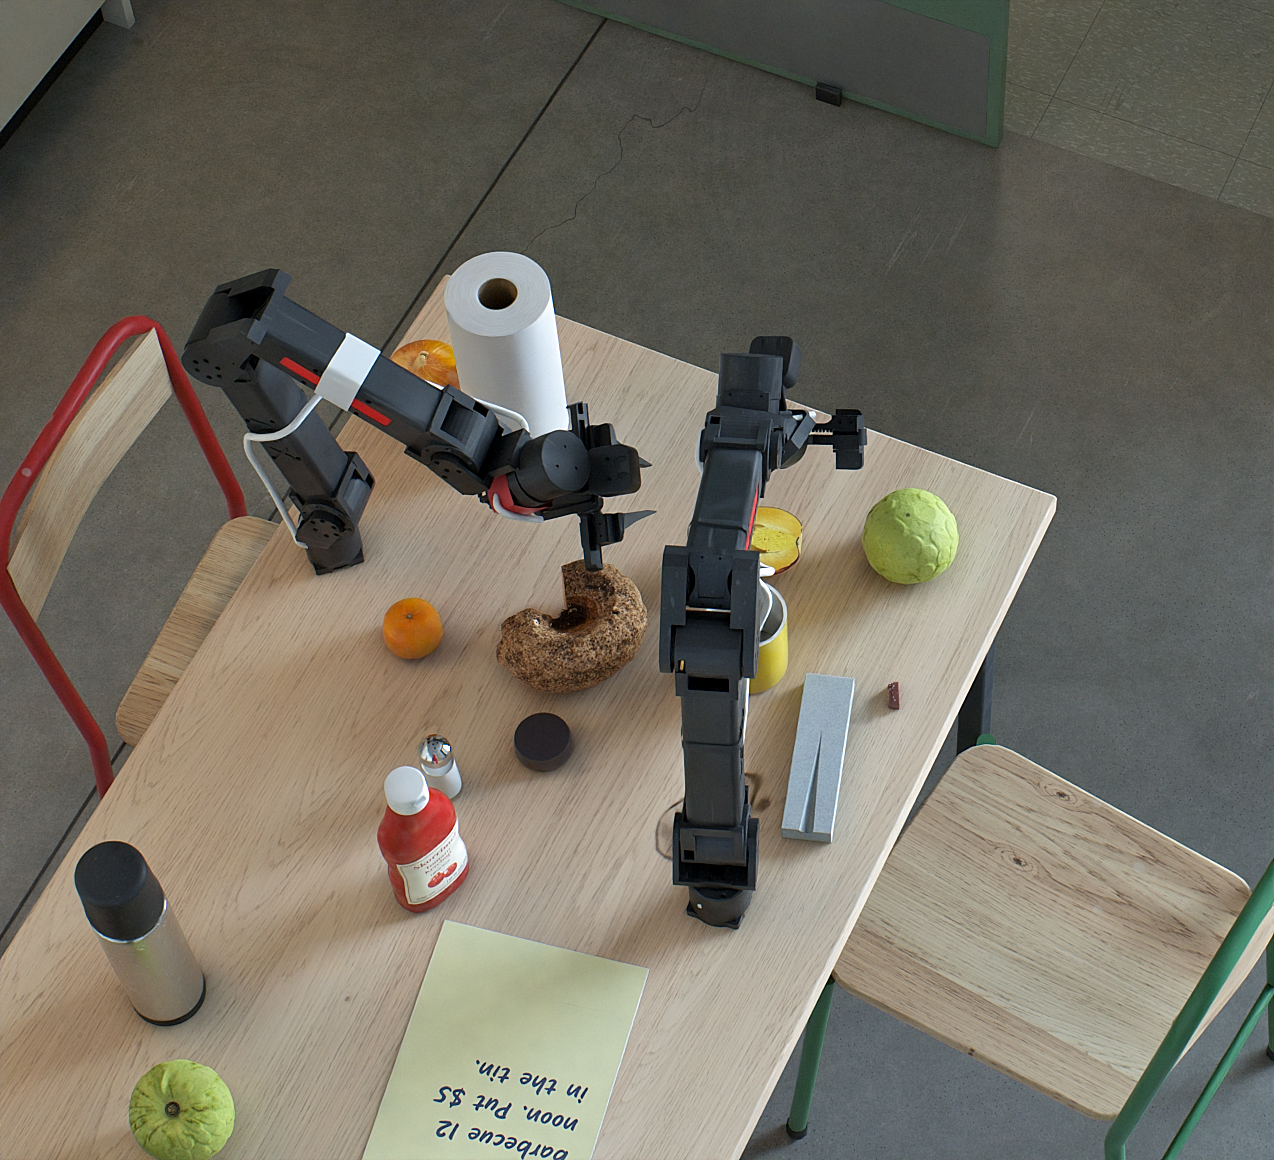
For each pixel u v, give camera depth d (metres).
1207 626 3.914
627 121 4.442
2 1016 2.709
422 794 2.670
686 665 2.578
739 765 2.676
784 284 4.256
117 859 2.542
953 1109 3.463
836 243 4.307
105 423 3.157
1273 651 3.892
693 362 4.161
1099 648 3.886
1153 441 4.103
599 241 4.294
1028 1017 3.066
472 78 4.487
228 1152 2.636
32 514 3.026
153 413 3.251
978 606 3.060
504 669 2.989
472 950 2.784
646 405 3.208
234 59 4.496
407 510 3.108
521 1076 2.702
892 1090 3.476
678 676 2.587
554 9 4.584
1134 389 4.159
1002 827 3.210
